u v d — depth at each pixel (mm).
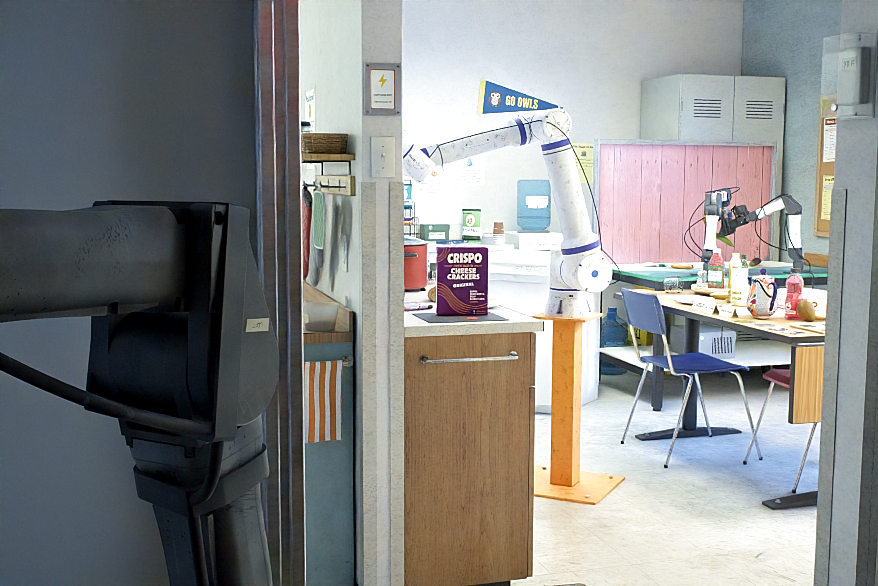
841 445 1957
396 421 3076
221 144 1034
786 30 7090
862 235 1884
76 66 987
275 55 1010
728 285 5229
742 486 4552
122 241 512
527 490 3236
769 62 7288
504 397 3180
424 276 3977
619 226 6746
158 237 530
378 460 3076
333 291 3445
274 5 1004
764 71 7348
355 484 3185
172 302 543
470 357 3135
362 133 2956
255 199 1050
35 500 1019
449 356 3116
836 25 6589
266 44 997
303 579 1066
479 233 6990
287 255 1026
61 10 978
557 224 7353
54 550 1030
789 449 5168
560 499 4347
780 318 4443
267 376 593
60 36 980
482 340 3140
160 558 1061
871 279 1842
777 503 4268
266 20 995
